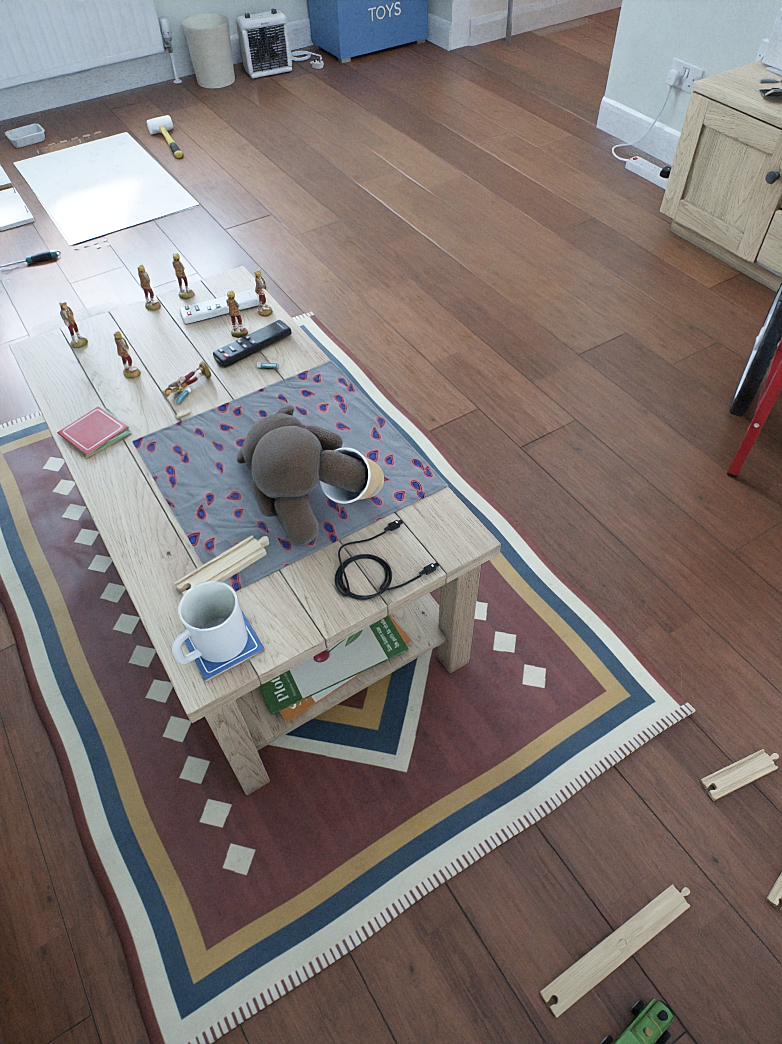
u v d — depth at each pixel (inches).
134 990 45.43
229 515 48.68
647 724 55.64
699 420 77.17
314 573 45.61
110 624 62.53
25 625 62.44
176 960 46.40
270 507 46.45
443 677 58.72
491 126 123.51
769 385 63.50
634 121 115.57
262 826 51.69
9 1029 44.63
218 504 49.31
